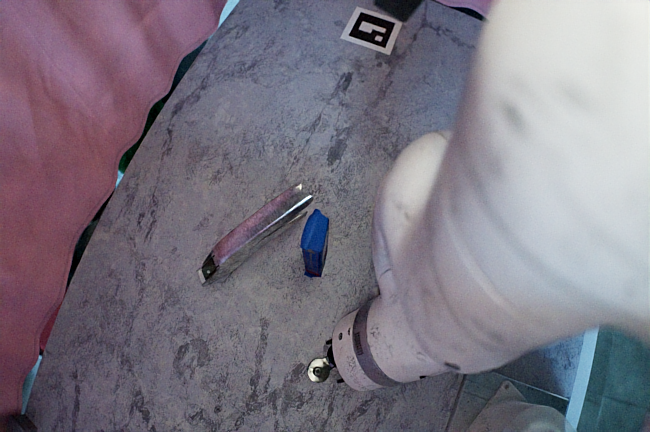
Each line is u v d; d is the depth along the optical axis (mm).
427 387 389
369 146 496
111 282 441
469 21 585
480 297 91
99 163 445
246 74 547
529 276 65
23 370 381
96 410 383
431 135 179
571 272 54
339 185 478
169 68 533
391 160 488
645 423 50
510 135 56
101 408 384
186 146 506
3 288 320
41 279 386
